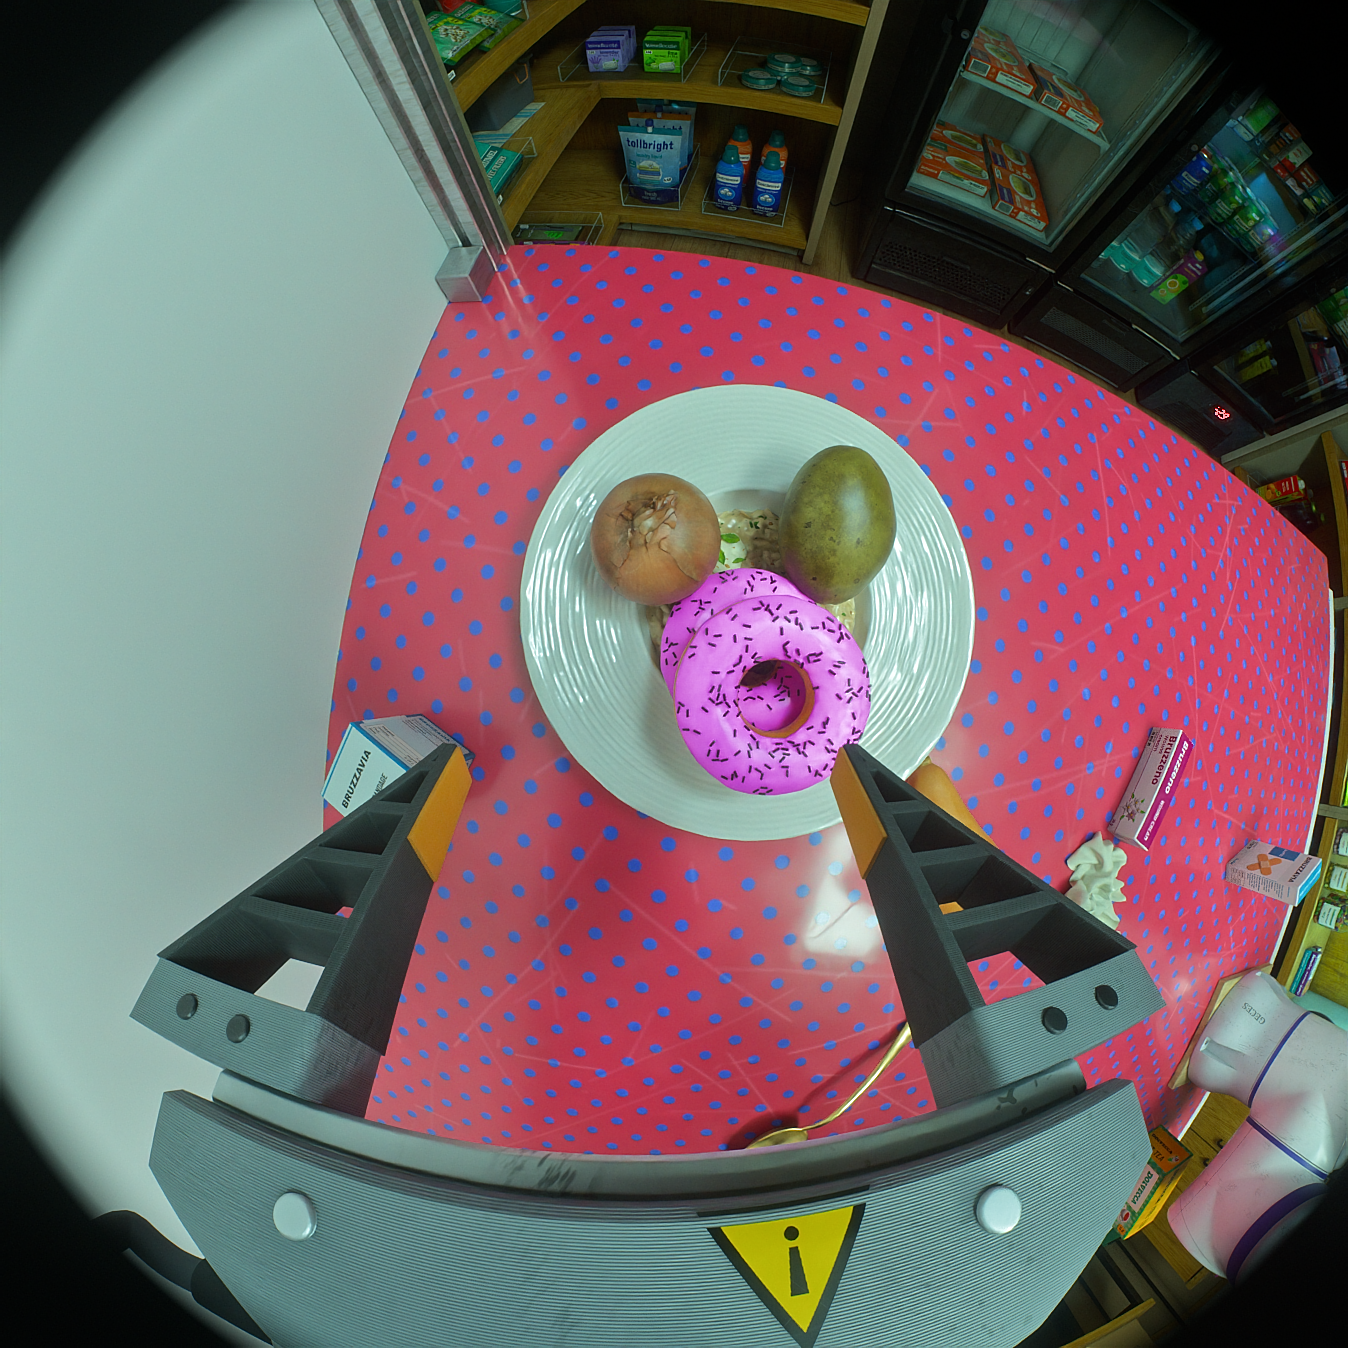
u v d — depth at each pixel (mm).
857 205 1127
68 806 102
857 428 284
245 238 124
